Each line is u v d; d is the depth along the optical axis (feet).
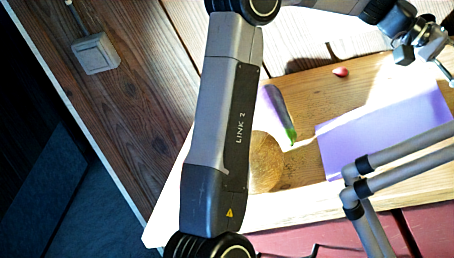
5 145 11.670
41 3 6.802
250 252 4.238
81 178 12.953
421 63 5.967
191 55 6.755
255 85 4.250
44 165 12.275
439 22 6.092
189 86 6.907
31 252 11.672
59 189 12.452
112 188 12.569
